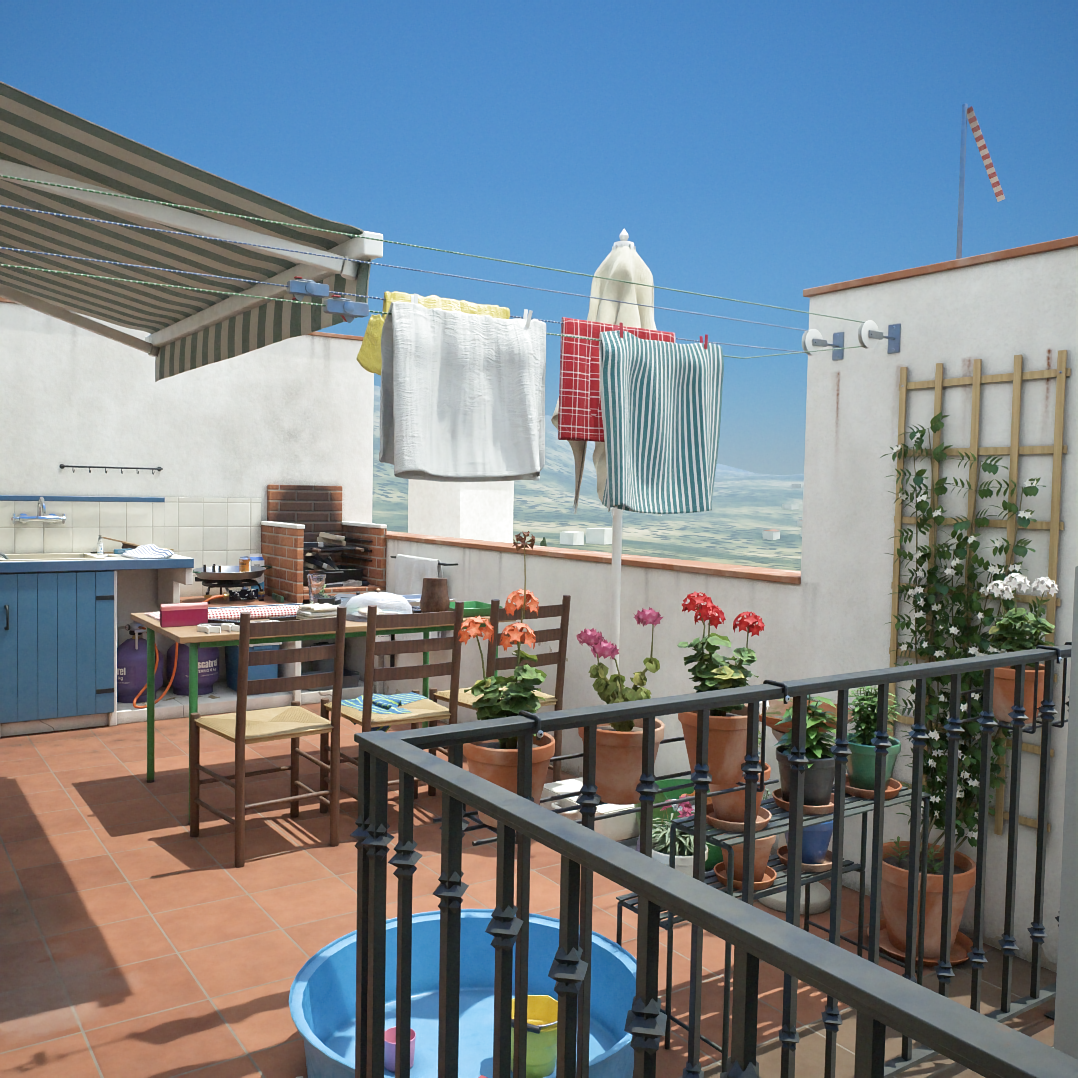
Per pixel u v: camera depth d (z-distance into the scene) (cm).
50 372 574.6
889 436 323.6
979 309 297.4
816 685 194.0
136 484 603.8
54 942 287.0
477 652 537.7
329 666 650.5
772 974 276.2
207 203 264.3
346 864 351.0
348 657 667.3
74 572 527.9
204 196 259.7
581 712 163.9
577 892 106.4
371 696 371.8
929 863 297.8
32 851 357.5
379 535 626.4
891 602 323.6
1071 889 126.8
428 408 225.3
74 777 448.3
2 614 510.0
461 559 550.7
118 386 595.3
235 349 358.7
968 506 298.9
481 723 154.8
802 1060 234.3
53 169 263.6
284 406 652.3
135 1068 225.9
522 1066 161.2
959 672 221.7
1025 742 287.1
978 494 298.3
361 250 262.0
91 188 254.1
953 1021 69.0
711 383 277.1
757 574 369.2
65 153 250.3
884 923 307.0
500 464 236.4
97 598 534.6
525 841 159.3
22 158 260.7
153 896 320.5
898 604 319.8
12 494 566.9
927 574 312.7
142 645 575.0
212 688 606.6
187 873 340.0
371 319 246.6
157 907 312.2
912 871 217.4
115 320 433.3
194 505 622.3
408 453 219.1
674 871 95.6
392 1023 246.2
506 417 238.4
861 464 332.6
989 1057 65.1
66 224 308.9
